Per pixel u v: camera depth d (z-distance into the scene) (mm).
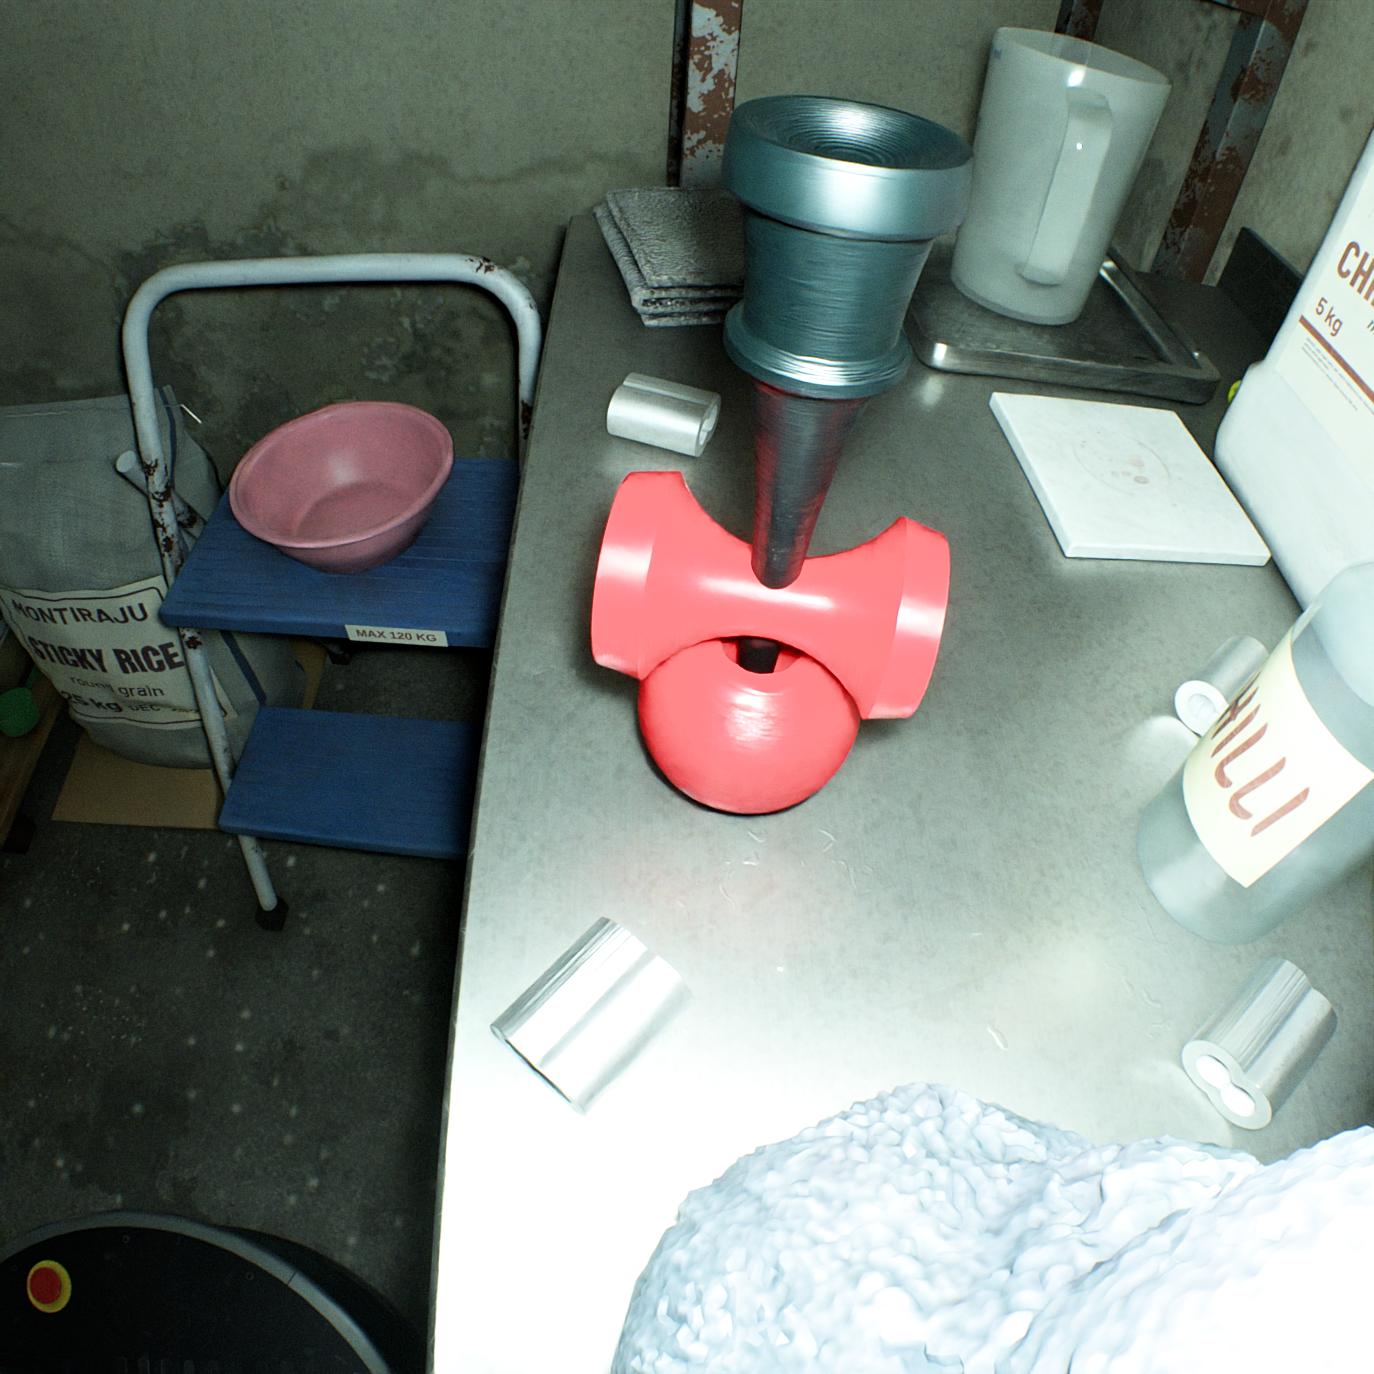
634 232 420
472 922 223
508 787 249
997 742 267
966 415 382
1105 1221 102
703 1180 185
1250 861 195
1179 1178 106
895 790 255
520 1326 162
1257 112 441
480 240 876
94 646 945
